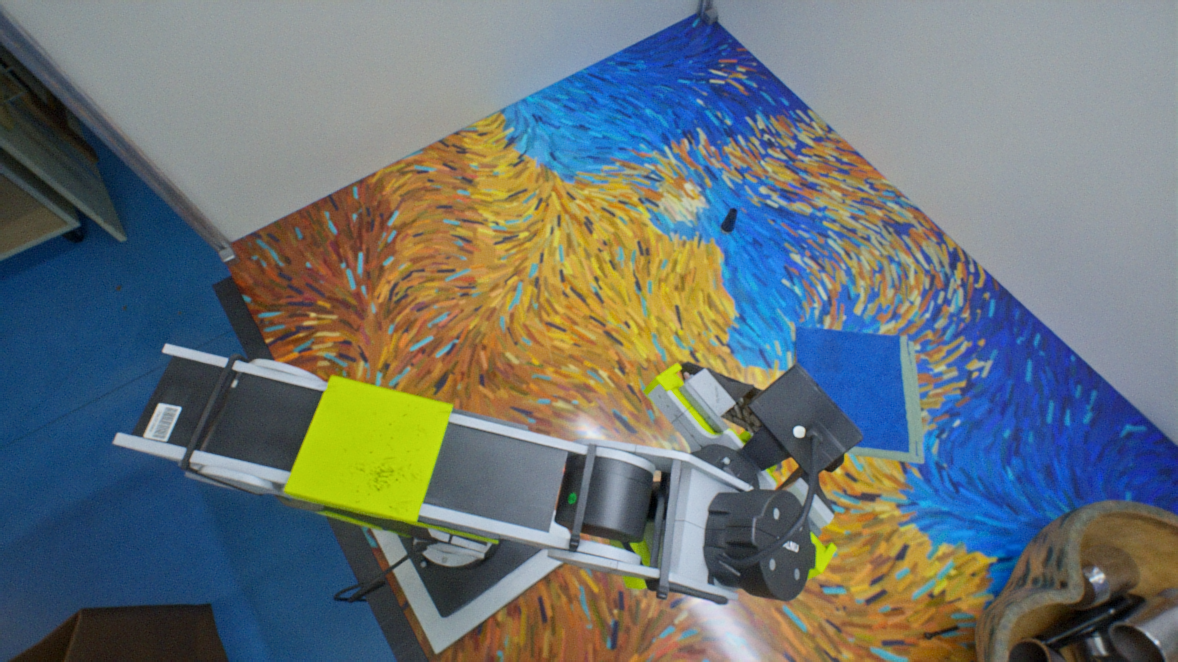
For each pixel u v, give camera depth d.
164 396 0.355
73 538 1.507
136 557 1.491
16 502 1.540
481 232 0.946
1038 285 0.871
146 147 0.744
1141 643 0.636
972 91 0.805
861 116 0.978
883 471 0.803
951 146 0.872
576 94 1.067
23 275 1.805
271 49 0.741
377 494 0.349
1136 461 0.814
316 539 1.514
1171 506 0.791
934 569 0.755
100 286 1.794
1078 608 0.642
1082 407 0.844
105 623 1.122
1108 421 0.837
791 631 0.723
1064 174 0.762
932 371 0.863
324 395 0.366
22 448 1.596
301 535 1.518
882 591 0.743
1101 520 0.662
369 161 0.967
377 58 0.834
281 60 0.758
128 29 0.639
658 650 0.713
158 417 0.350
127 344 1.720
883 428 0.820
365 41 0.804
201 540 1.509
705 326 0.886
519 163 1.002
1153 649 0.630
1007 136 0.797
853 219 0.967
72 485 1.559
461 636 0.702
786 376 0.435
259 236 0.937
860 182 0.997
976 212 0.894
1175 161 0.659
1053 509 0.787
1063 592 0.600
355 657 1.410
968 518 0.780
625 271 0.922
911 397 0.840
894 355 0.864
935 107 0.862
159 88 0.701
